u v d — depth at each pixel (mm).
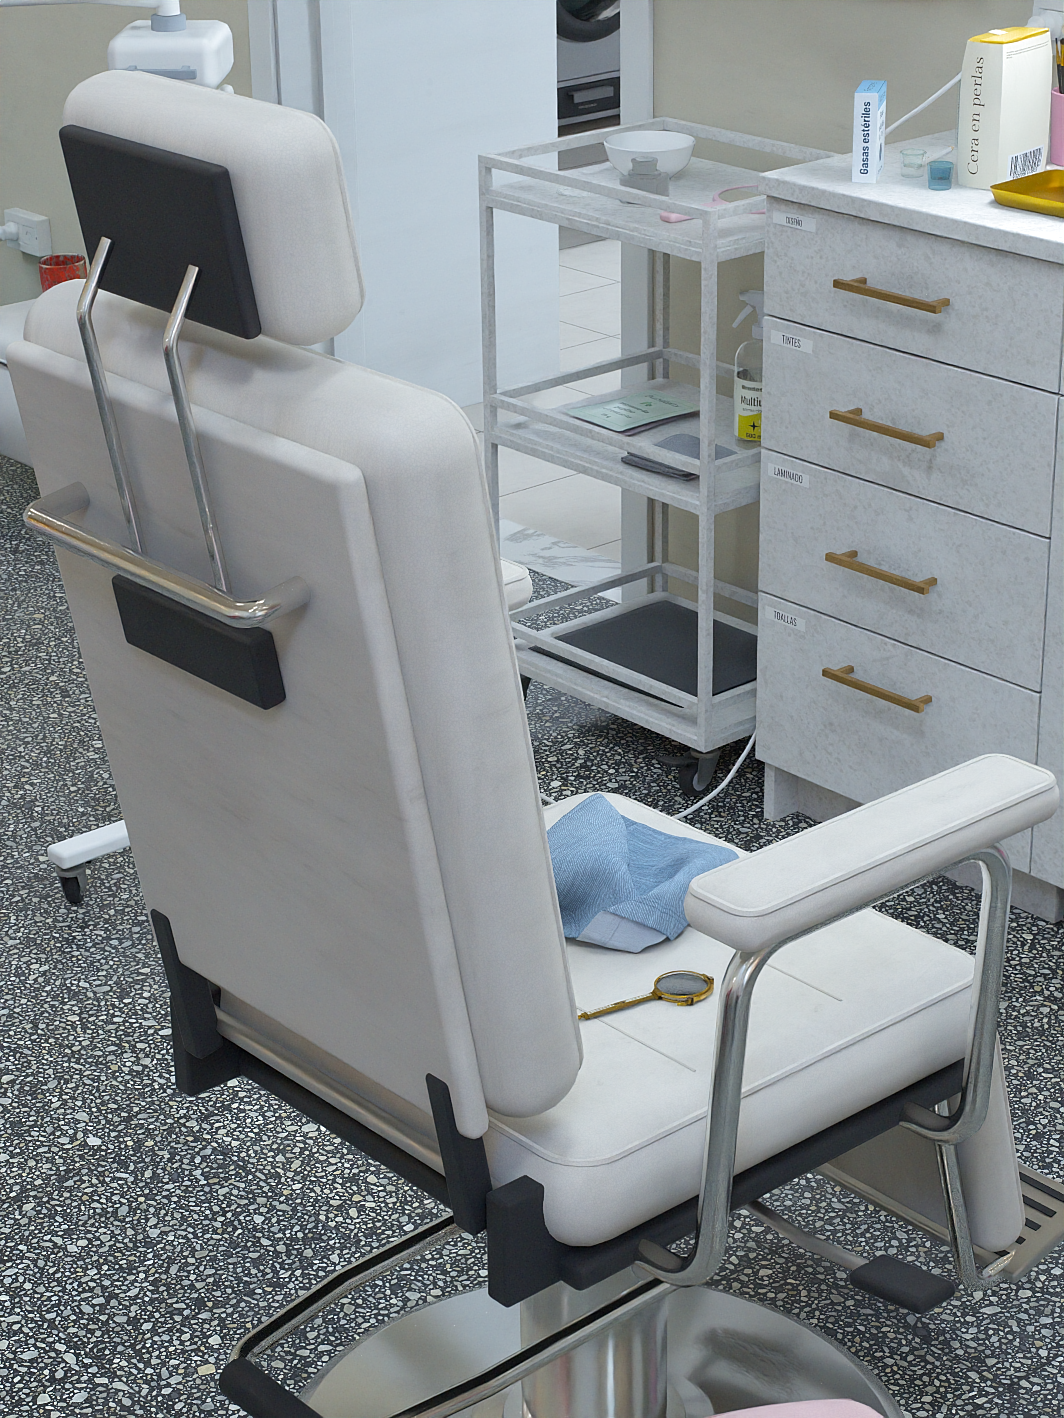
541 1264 2112
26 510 2030
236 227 1811
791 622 3634
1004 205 3276
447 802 1912
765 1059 2200
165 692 2099
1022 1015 3317
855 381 3436
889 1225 2927
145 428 1946
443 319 5378
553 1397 2481
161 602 1998
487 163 3825
